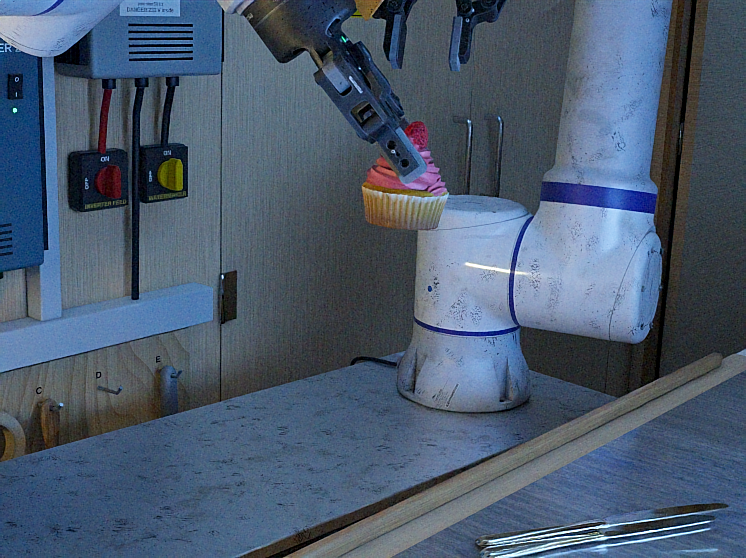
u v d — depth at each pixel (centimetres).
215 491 131.5
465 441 149.2
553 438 115.9
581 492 106.1
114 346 182.9
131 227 182.7
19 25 84.7
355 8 81.2
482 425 155.1
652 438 120.0
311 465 139.8
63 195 171.8
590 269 149.2
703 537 97.9
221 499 129.5
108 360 182.5
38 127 155.6
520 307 154.8
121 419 186.8
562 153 153.6
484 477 107.0
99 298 180.5
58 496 128.6
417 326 163.9
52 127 163.4
